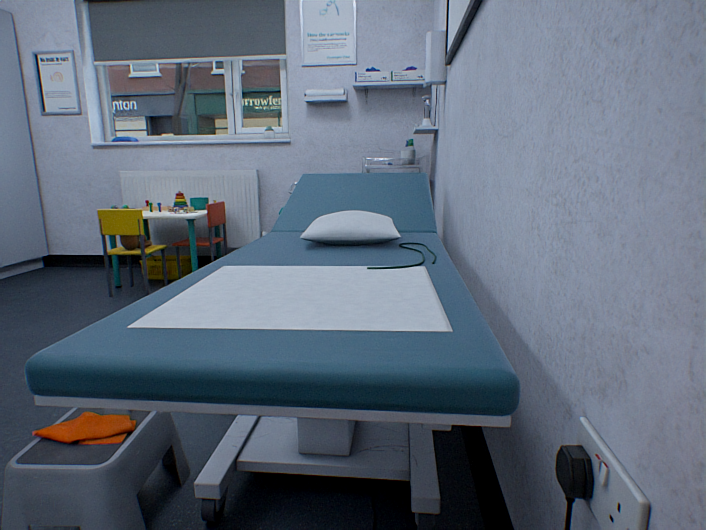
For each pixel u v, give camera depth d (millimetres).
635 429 439
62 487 885
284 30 3357
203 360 586
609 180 498
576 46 595
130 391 589
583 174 568
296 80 3328
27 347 2082
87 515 887
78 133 3583
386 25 3188
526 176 821
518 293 867
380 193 2055
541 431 722
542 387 719
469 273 1459
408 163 2889
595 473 503
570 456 519
